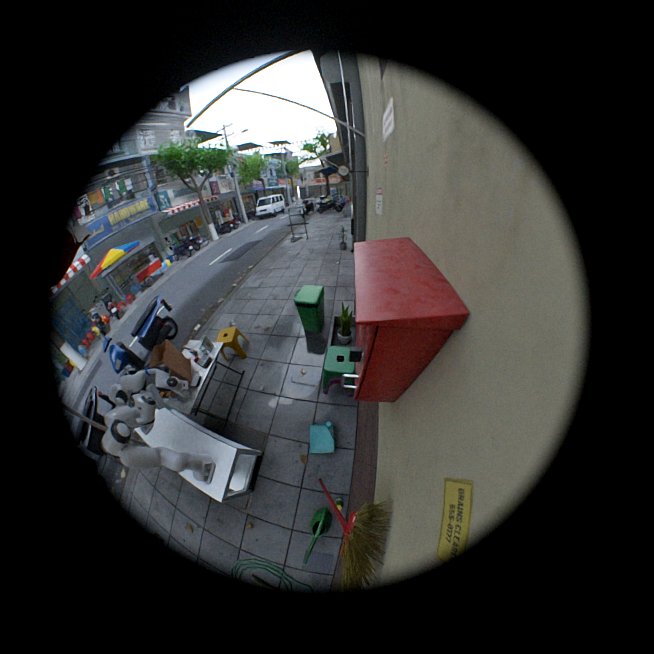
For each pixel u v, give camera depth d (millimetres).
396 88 125
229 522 622
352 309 2348
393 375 279
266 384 1630
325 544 535
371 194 879
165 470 844
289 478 970
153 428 821
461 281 159
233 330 1804
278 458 1096
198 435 848
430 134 127
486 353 113
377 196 677
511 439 55
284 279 3200
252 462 968
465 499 67
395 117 214
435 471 140
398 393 342
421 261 241
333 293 2675
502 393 82
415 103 109
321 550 493
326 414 1363
